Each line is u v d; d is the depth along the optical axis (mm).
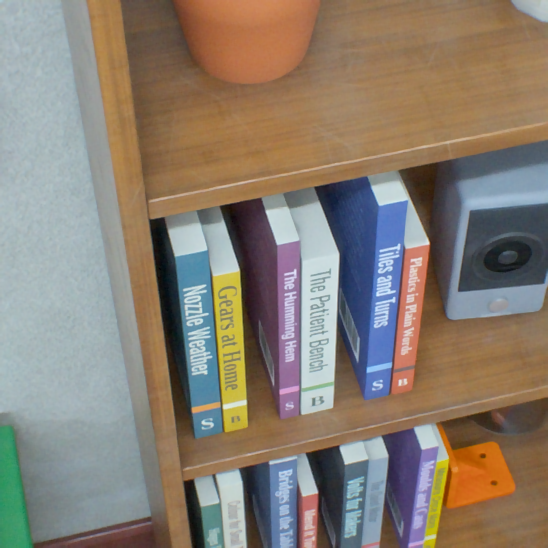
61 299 1404
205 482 1223
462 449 1487
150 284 903
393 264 1006
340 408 1140
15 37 1126
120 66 749
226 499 1221
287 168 862
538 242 1112
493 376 1159
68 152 1244
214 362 1044
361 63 922
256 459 1121
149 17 953
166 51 931
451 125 884
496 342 1181
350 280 1098
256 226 1033
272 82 911
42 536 1766
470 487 1458
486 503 1454
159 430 1043
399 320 1065
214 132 882
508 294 1170
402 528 1389
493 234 1099
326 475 1347
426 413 1136
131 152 803
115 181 819
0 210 1279
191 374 1049
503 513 1447
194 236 945
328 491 1355
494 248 1114
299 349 1072
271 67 898
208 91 906
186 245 940
